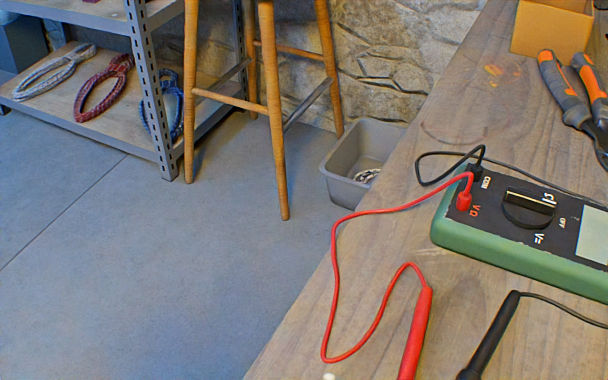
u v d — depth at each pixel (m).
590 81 0.546
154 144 1.565
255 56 1.679
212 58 1.878
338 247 0.410
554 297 0.369
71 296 1.324
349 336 0.352
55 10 1.416
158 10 1.352
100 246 1.452
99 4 1.405
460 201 0.388
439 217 0.392
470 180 0.376
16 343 1.212
